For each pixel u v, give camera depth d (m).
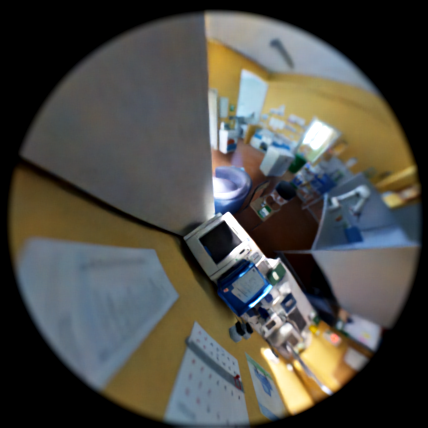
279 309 0.446
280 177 2.151
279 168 1.718
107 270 0.078
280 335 0.283
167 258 0.346
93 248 0.070
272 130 2.093
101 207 0.124
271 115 1.632
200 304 0.281
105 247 0.097
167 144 0.146
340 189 0.635
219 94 0.950
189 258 0.613
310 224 1.510
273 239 1.429
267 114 1.699
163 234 0.465
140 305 0.092
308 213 1.639
